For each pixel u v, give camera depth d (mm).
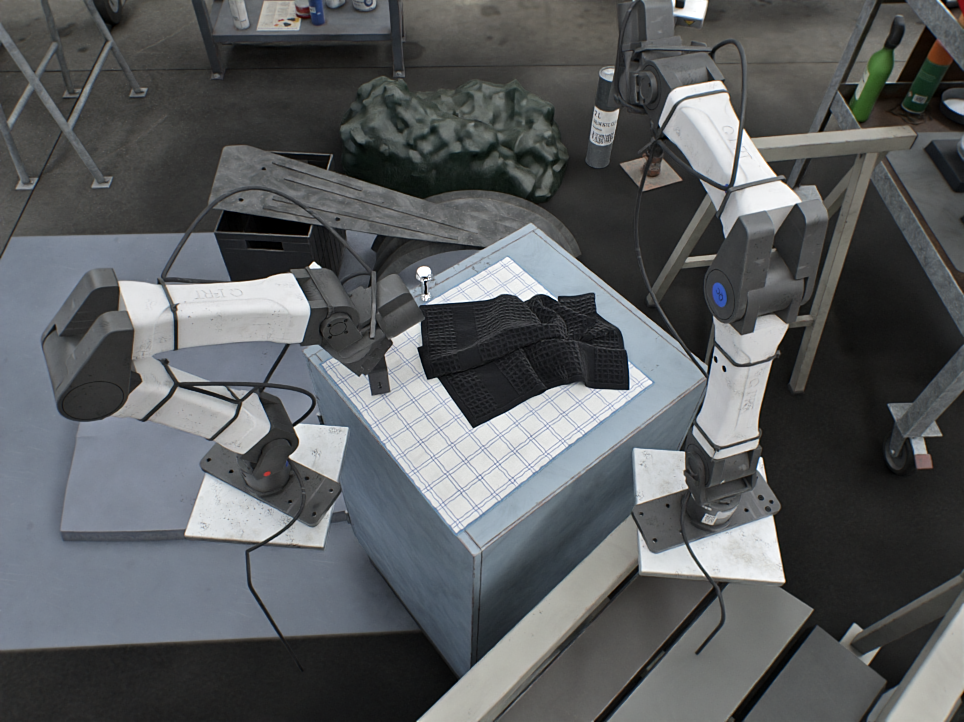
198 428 850
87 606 1711
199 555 1792
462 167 2496
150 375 768
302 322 797
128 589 1737
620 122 2917
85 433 1918
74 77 3034
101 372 692
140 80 3031
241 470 974
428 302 1268
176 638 1671
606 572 1063
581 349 1167
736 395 836
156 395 774
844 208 1784
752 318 760
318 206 2041
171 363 2084
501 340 1171
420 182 2542
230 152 2093
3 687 1600
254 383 817
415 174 2511
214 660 1643
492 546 1012
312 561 1788
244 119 2880
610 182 2689
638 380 1175
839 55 3257
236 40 2952
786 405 2098
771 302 754
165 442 1917
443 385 1158
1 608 1704
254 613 1709
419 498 1067
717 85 797
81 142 2772
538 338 1164
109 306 718
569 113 2948
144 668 1630
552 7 3468
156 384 767
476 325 1230
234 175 2043
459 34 3303
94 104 2922
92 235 2466
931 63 2032
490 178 2515
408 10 3425
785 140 1640
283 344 2144
